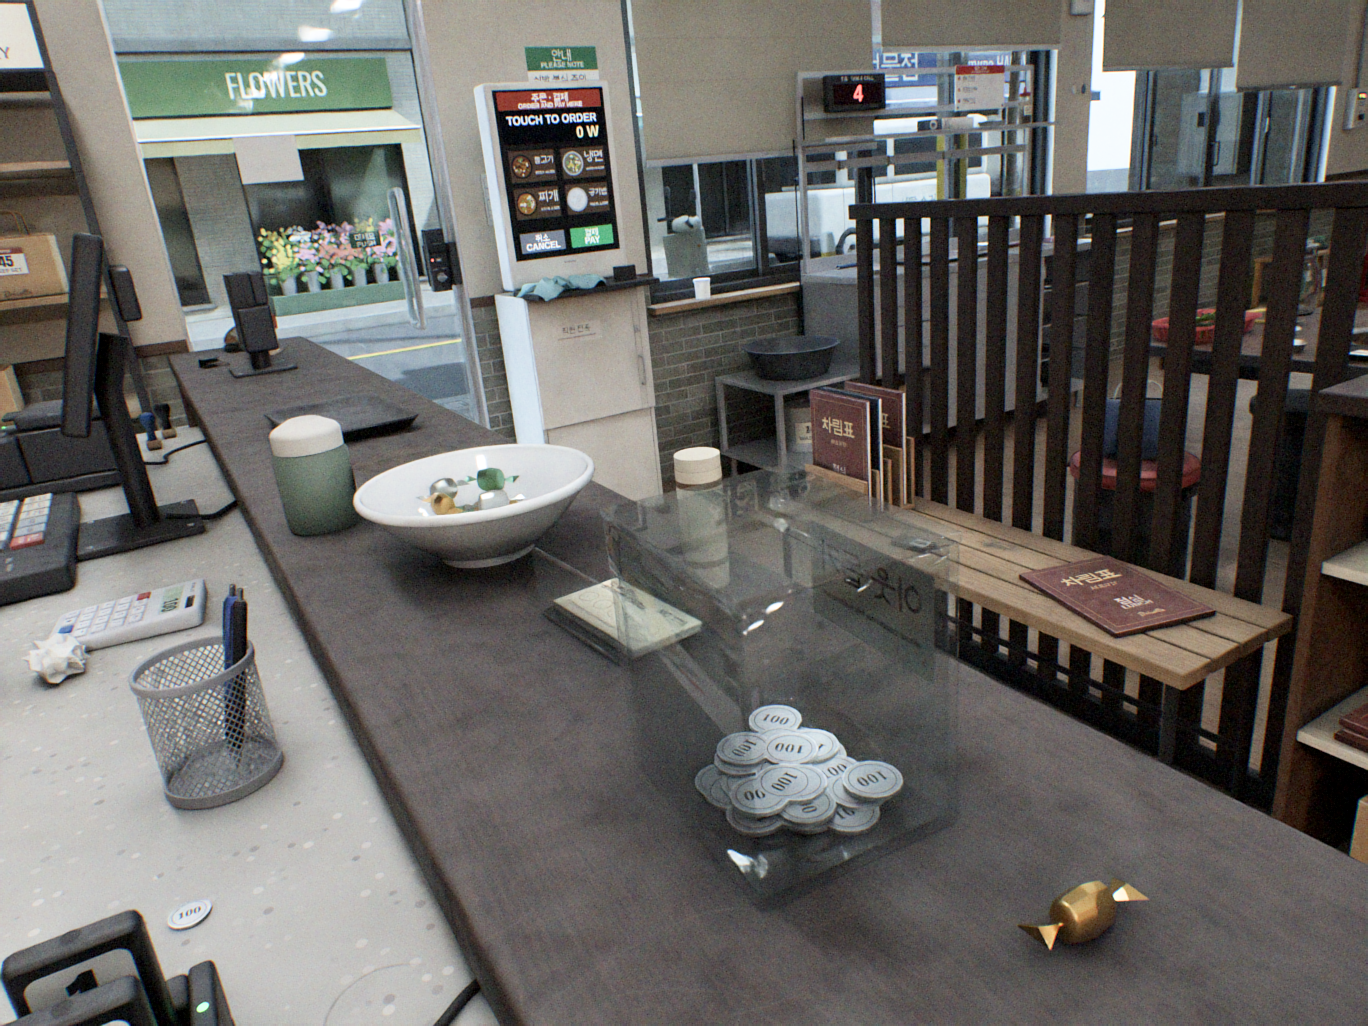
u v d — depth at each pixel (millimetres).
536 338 3394
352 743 726
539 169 3360
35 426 1463
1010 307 4362
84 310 1056
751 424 4460
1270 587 2764
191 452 1728
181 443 1809
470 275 3590
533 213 3387
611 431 3665
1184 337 1773
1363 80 6514
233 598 681
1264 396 1673
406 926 536
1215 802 353
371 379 1423
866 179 4500
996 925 306
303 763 706
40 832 653
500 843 368
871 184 4573
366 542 719
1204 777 1966
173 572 1127
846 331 4105
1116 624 1710
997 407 2208
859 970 294
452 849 367
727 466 4425
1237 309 1676
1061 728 407
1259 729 2114
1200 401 4763
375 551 698
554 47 3549
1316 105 6446
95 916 567
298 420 736
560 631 542
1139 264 1815
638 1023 283
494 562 649
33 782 714
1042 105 5026
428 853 370
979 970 290
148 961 403
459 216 3515
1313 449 1623
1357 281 1512
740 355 4332
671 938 314
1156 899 311
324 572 666
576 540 682
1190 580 1886
